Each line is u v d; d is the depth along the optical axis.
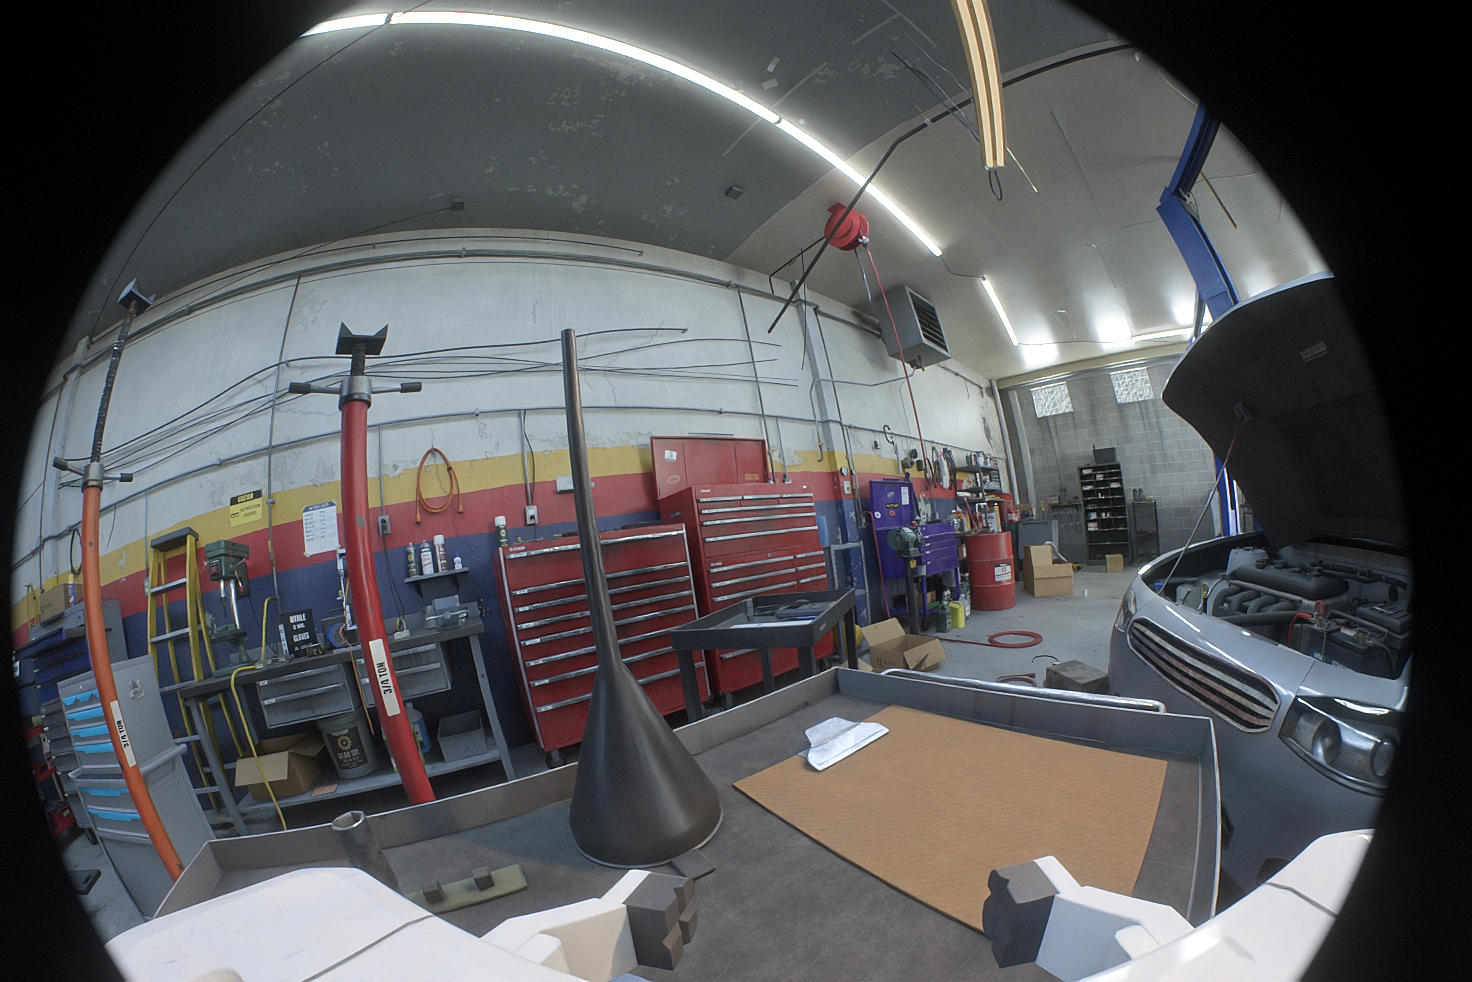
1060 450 6.320
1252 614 0.531
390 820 0.273
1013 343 4.978
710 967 0.168
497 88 0.890
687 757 0.312
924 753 0.345
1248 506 1.204
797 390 3.801
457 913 0.202
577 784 0.293
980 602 4.323
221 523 1.386
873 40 0.708
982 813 0.240
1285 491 0.519
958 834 0.228
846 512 4.026
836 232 2.545
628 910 0.070
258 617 1.581
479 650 1.813
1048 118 0.851
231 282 1.020
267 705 1.202
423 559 2.122
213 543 1.129
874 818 0.272
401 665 1.608
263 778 1.110
